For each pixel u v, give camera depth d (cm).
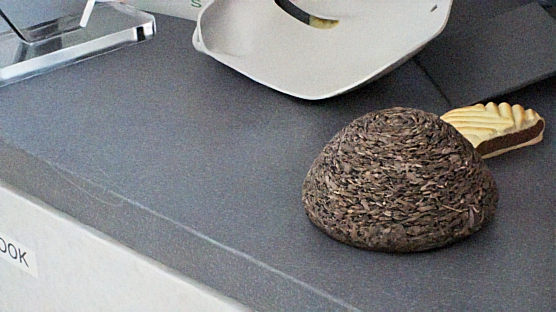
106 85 78.7
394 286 58.6
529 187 65.8
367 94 76.1
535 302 57.0
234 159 69.8
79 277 72.1
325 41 80.5
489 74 75.2
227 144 71.3
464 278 58.9
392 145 60.5
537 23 78.4
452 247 61.2
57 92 78.2
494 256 60.4
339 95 73.4
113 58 82.2
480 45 78.4
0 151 73.6
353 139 61.6
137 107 75.9
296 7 88.4
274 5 80.5
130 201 66.5
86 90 78.2
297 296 59.6
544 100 74.4
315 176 62.6
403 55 73.2
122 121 74.4
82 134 73.1
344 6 83.1
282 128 72.7
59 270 73.3
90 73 80.4
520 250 60.7
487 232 62.2
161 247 65.8
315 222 62.1
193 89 77.7
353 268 60.0
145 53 82.7
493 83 74.3
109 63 81.6
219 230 63.5
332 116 73.7
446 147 60.8
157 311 67.8
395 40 78.9
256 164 69.2
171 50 82.9
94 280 71.1
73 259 71.9
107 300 70.8
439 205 60.0
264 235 62.9
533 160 68.2
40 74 80.6
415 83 77.1
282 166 68.9
